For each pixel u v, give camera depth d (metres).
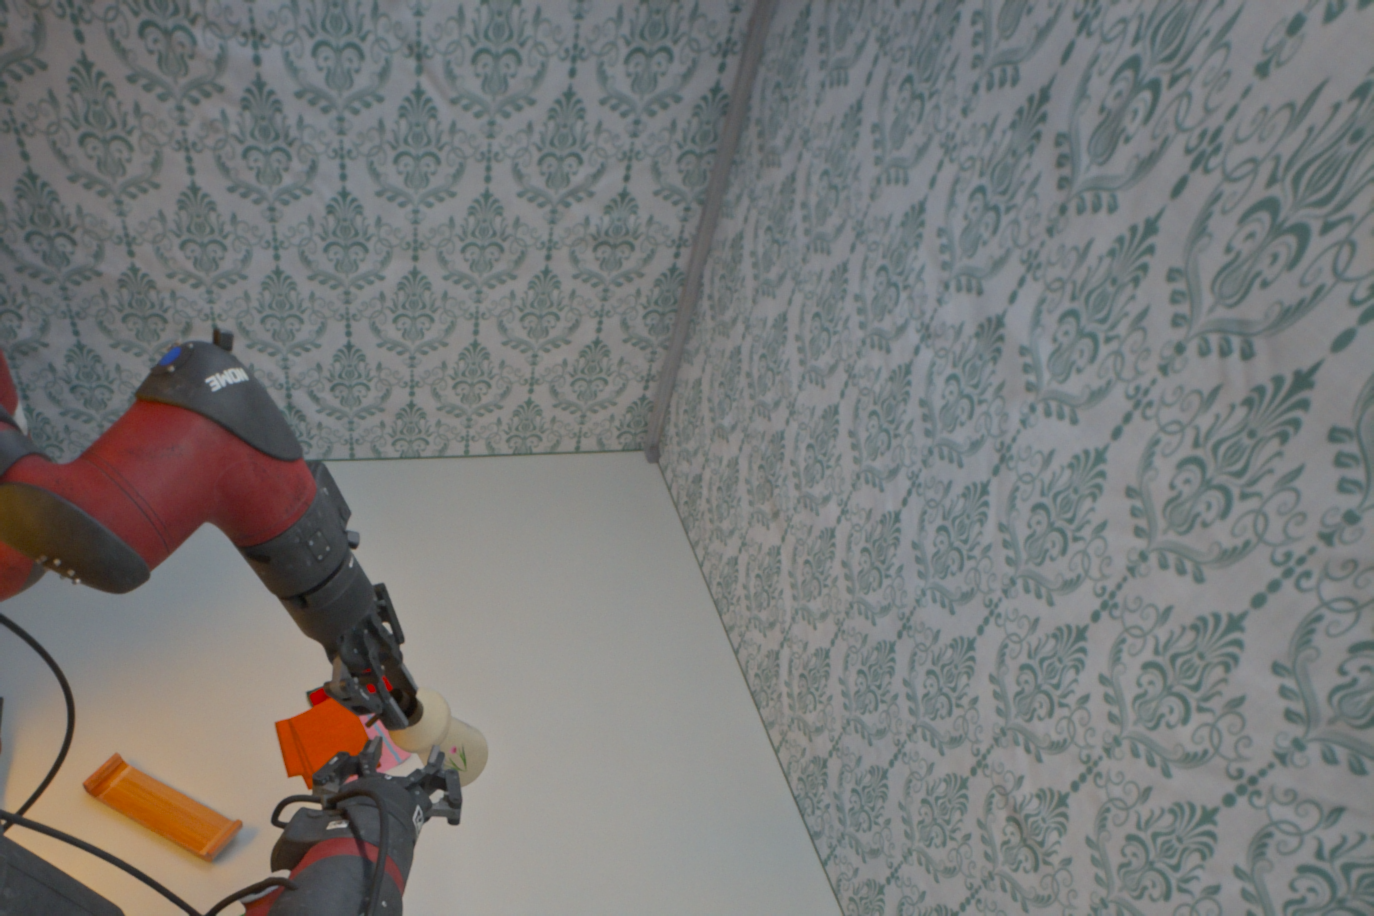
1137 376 0.857
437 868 1.360
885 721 1.228
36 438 1.700
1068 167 0.929
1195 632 0.814
